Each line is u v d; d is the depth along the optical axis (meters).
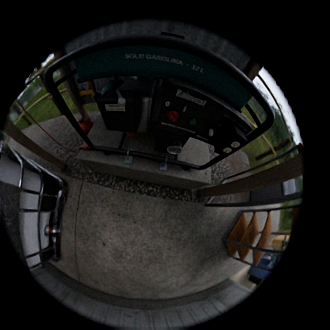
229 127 0.186
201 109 0.176
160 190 0.784
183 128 0.260
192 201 0.785
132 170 0.528
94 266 0.508
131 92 0.220
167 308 0.259
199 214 0.758
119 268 0.545
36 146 0.318
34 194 0.291
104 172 0.713
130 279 0.513
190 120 0.214
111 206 0.706
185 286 0.500
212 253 0.644
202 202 0.791
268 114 0.061
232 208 0.805
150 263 0.594
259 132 0.125
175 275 0.559
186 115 0.210
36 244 0.197
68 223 0.596
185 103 0.175
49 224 0.467
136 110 0.253
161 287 0.497
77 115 0.941
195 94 0.142
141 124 0.405
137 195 0.754
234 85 0.090
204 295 0.343
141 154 0.465
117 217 0.687
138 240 0.652
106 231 0.641
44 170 0.576
